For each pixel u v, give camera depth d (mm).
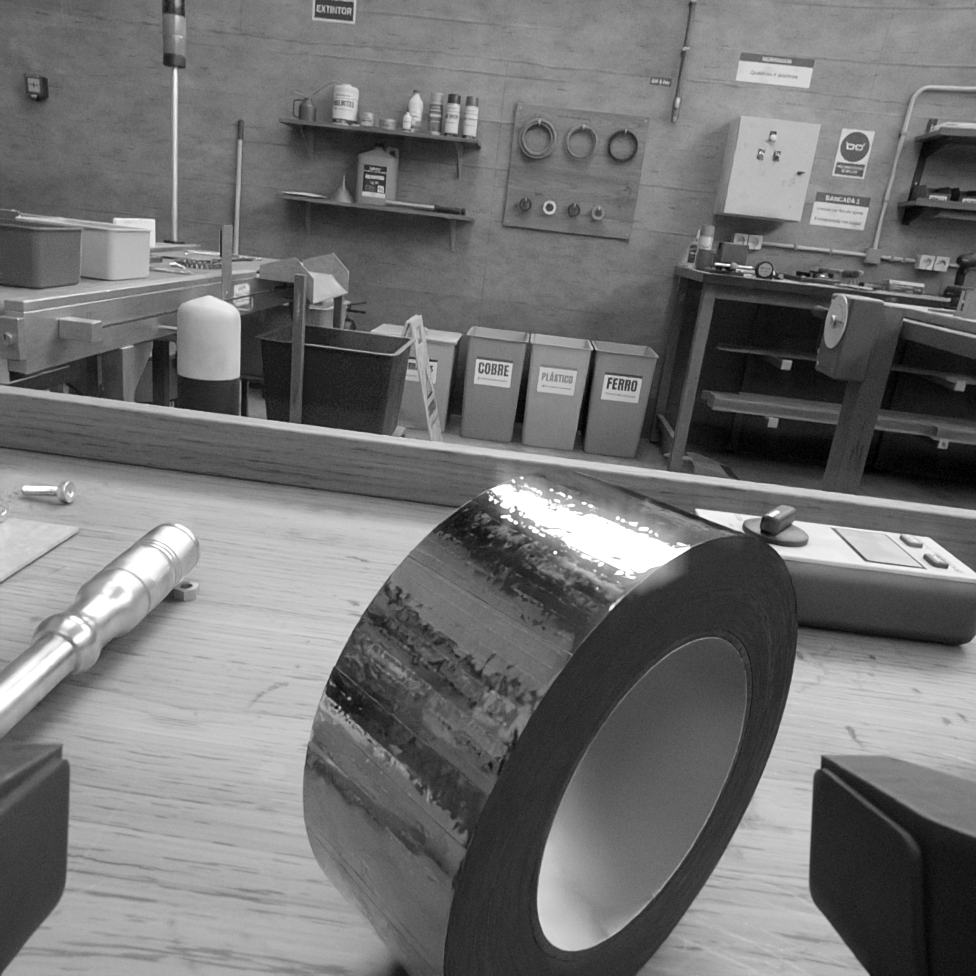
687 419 3465
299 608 372
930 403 4048
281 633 349
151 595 330
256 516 475
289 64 3850
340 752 159
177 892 214
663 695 220
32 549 393
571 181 3874
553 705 138
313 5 3765
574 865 205
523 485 183
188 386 1042
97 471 520
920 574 399
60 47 3919
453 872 135
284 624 357
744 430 4169
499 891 144
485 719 139
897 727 330
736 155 3593
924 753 314
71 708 284
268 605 372
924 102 3665
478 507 176
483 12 3713
